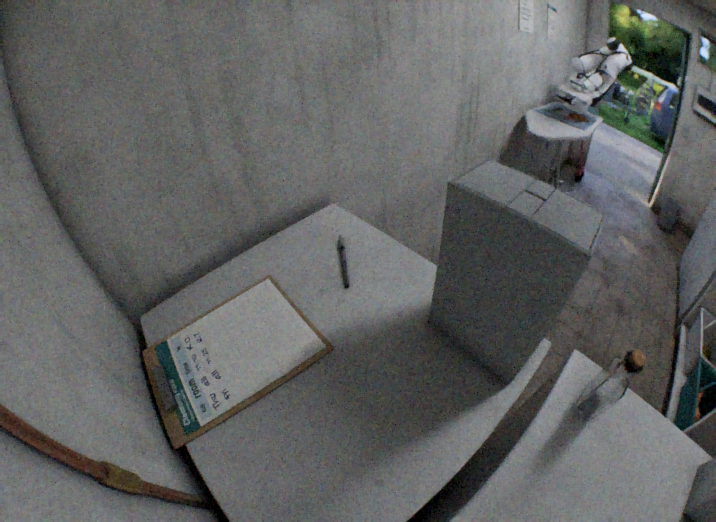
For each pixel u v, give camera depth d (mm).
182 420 377
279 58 508
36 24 144
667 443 233
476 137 1160
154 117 412
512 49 1019
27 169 248
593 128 1219
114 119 359
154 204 494
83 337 290
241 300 552
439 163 1068
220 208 605
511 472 298
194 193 546
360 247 643
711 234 943
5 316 132
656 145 3683
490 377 408
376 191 916
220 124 509
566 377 382
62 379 191
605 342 1238
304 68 556
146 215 492
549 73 1420
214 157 538
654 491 187
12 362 119
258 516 282
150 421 351
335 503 299
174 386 420
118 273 494
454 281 387
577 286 1545
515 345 347
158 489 210
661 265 1555
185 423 374
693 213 1624
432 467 324
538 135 1061
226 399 407
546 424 336
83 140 333
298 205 747
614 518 191
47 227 292
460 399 391
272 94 546
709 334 834
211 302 560
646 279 1488
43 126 260
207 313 535
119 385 325
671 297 1328
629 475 230
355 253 631
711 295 817
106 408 250
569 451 296
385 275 580
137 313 564
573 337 1305
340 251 639
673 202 1741
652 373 1017
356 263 609
